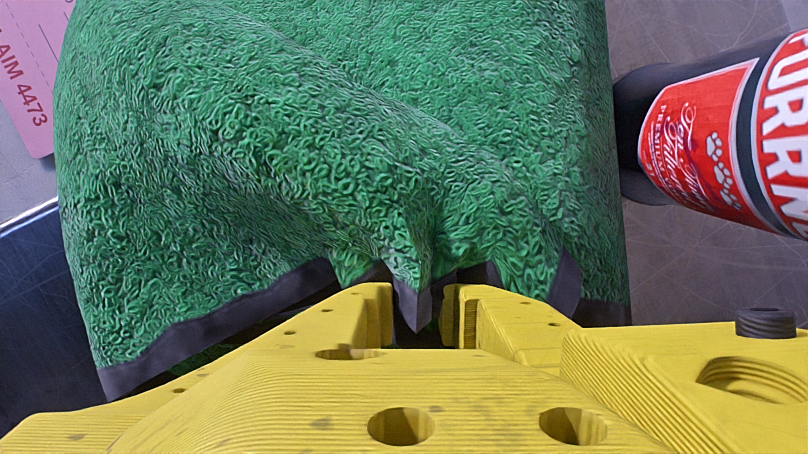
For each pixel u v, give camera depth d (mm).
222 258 121
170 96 105
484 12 131
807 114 76
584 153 119
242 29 111
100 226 122
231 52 106
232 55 106
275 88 102
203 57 107
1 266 162
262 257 118
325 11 153
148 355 124
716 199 107
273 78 103
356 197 96
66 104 123
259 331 139
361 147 98
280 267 118
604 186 121
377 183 96
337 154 97
